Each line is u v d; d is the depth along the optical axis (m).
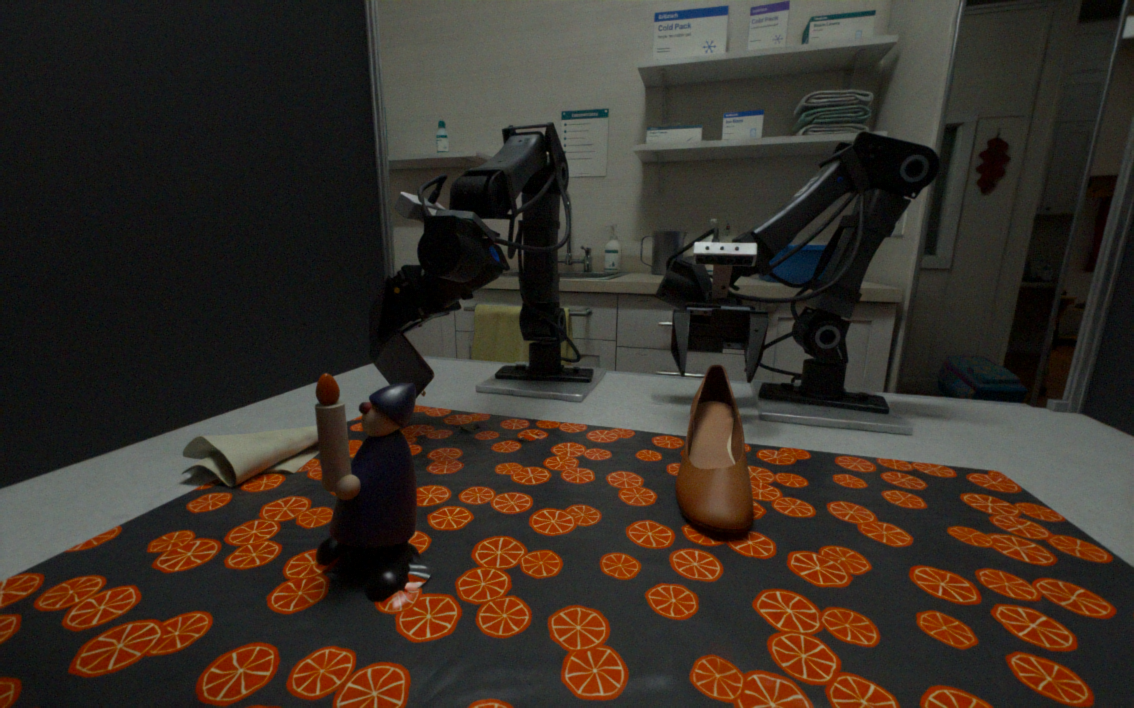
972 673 0.304
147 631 0.333
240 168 0.767
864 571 0.399
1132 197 0.719
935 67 1.333
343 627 0.337
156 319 0.664
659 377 1.002
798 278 1.590
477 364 1.104
